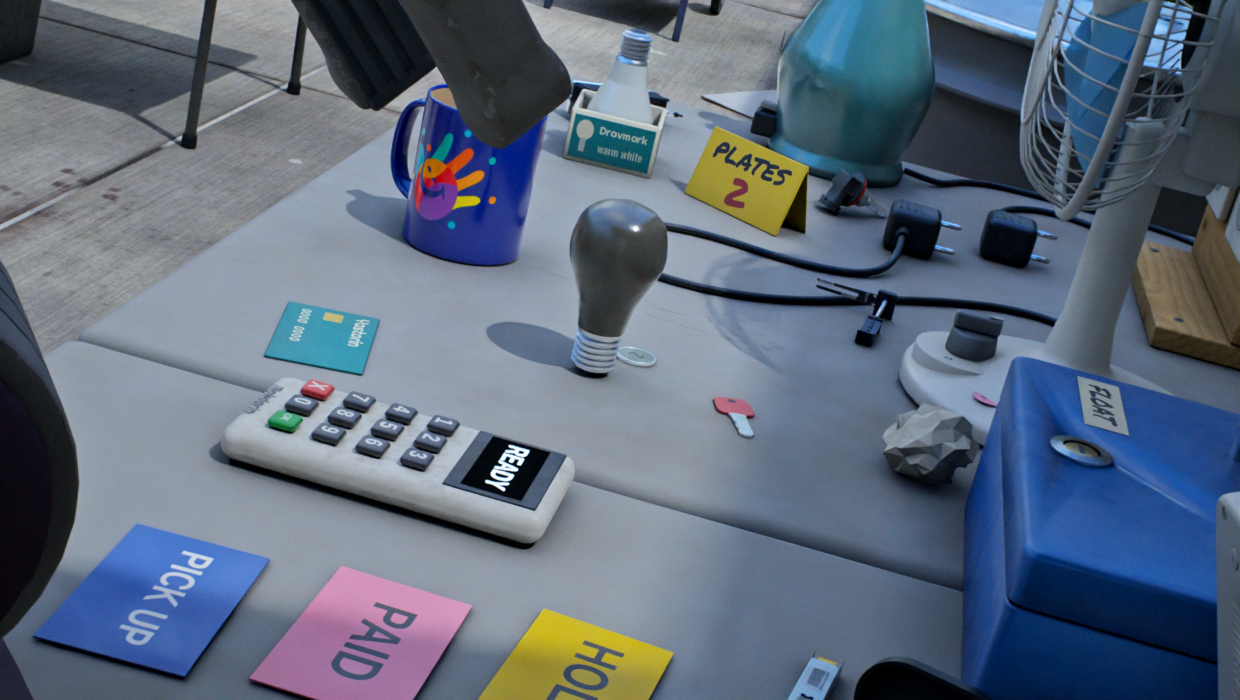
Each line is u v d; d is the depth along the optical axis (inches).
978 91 73.89
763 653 30.75
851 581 34.04
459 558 31.51
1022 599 28.37
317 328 39.70
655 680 28.98
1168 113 42.18
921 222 55.35
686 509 35.85
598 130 57.16
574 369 40.96
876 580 34.32
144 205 130.75
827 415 41.76
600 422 38.46
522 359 40.83
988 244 57.19
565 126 61.51
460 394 38.21
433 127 45.17
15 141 137.76
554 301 44.90
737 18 259.84
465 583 30.74
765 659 30.58
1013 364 36.67
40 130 141.59
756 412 40.96
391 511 32.59
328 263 43.87
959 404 42.55
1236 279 53.37
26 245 118.53
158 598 27.99
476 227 45.60
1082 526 29.38
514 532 32.11
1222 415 36.28
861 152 62.23
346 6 12.58
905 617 33.16
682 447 38.18
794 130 62.82
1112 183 42.61
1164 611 27.98
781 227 55.72
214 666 26.77
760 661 30.48
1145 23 36.60
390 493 32.31
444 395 37.97
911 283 53.18
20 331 10.22
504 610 30.18
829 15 61.68
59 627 26.66
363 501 32.71
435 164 45.30
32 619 26.87
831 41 61.32
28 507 9.95
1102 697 28.65
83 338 37.17
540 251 48.33
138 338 37.26
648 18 244.33
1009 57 73.34
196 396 35.27
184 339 37.71
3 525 9.87
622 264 38.95
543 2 238.35
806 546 35.58
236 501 31.66
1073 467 31.77
